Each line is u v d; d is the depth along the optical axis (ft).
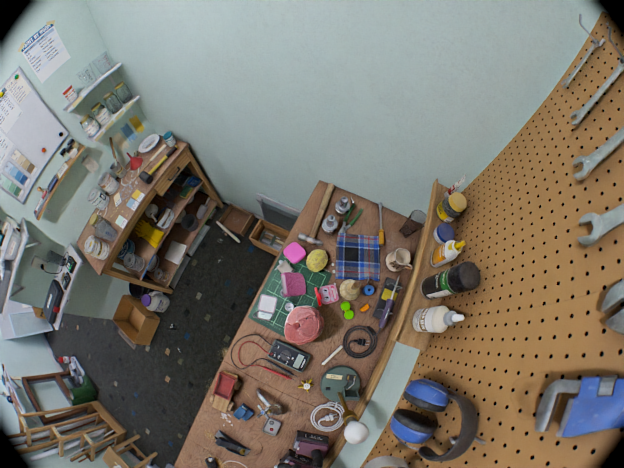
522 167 1.016
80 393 2.840
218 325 5.063
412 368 1.593
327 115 2.137
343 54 1.422
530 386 0.443
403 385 1.557
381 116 1.858
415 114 1.656
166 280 5.032
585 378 0.188
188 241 5.489
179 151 3.733
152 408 3.853
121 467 1.806
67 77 1.326
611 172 0.282
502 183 1.250
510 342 0.698
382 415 1.533
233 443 1.736
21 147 1.032
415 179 2.381
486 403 0.617
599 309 0.275
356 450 1.453
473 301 1.176
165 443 3.410
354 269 2.762
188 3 1.122
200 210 5.810
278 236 5.850
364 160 2.519
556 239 0.620
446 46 0.978
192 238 5.528
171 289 5.273
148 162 3.625
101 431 2.635
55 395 2.260
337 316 2.538
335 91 1.817
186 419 3.895
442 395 0.836
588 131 0.397
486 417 0.557
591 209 0.410
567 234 0.550
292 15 1.193
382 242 2.840
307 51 1.504
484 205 1.456
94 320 4.631
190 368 4.534
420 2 0.767
